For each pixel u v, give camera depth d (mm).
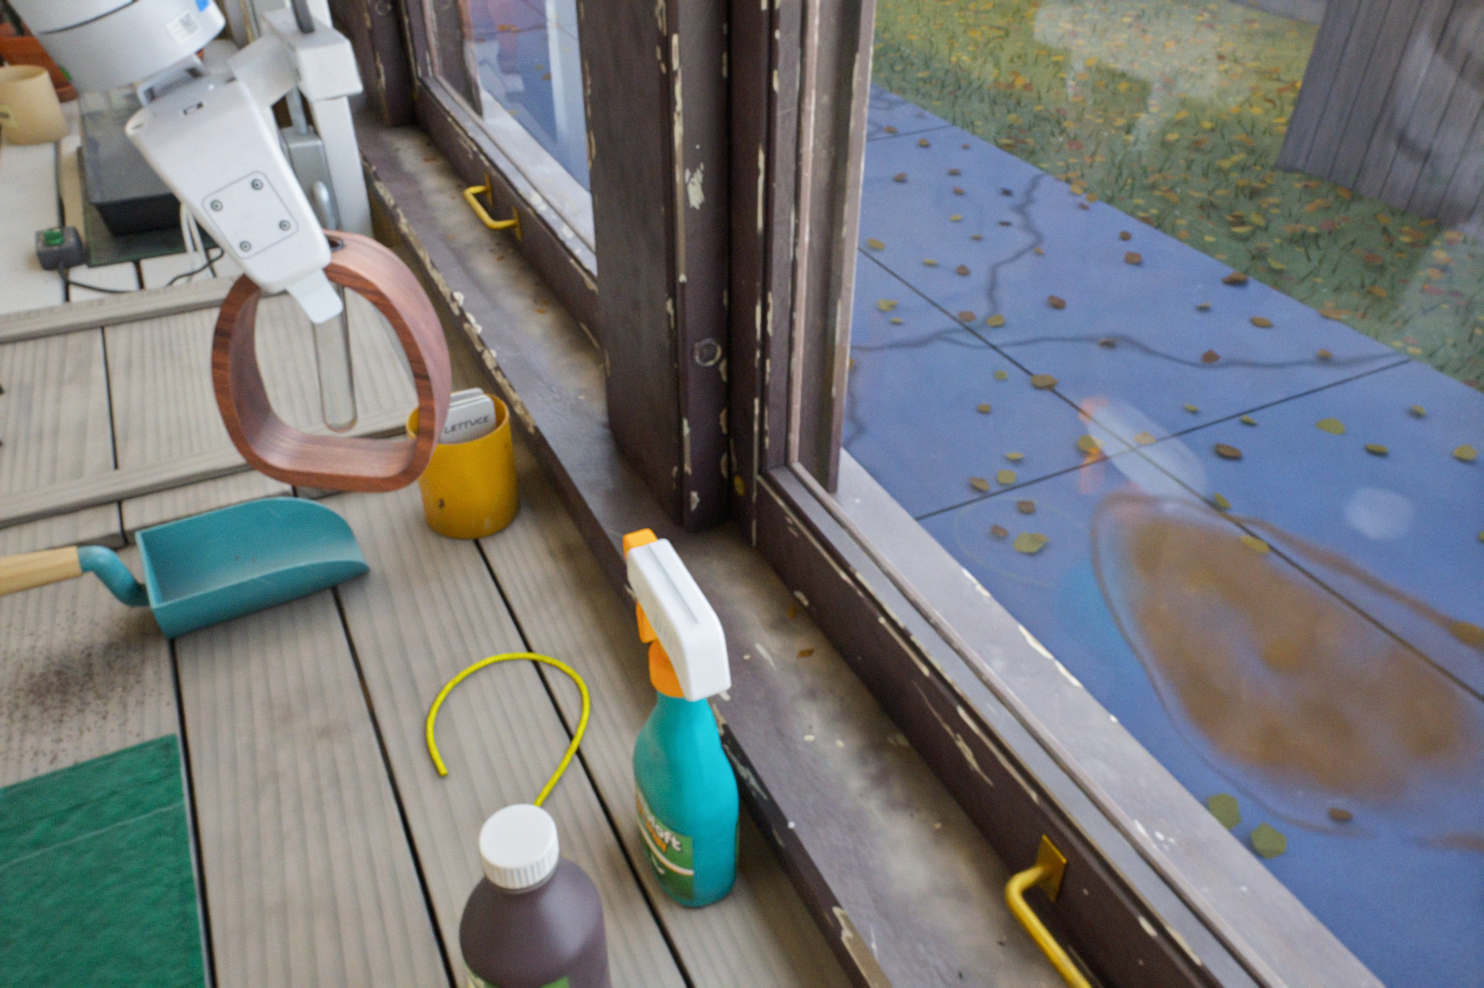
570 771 761
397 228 1391
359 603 895
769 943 660
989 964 587
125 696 814
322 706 806
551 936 506
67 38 499
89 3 490
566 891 515
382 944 659
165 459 998
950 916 609
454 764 765
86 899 678
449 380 680
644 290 799
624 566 843
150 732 788
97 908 673
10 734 785
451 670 836
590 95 793
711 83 673
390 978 642
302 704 808
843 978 643
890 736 709
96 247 1550
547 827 497
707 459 836
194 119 508
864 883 625
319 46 535
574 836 719
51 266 1495
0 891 684
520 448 1071
